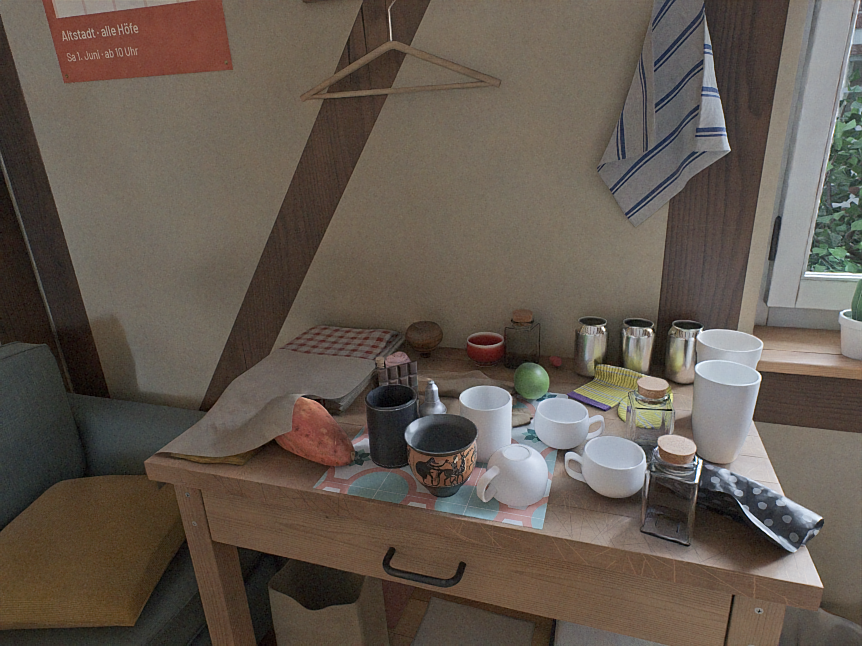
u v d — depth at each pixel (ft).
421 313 4.176
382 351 3.907
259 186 4.240
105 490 4.036
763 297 3.804
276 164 4.130
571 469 2.679
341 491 2.594
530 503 2.435
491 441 2.663
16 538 3.592
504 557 2.481
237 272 4.585
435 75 3.554
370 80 3.693
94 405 5.118
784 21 2.912
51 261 5.209
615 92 3.268
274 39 3.807
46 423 4.449
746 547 2.160
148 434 4.670
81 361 5.561
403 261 4.075
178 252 4.707
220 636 3.382
